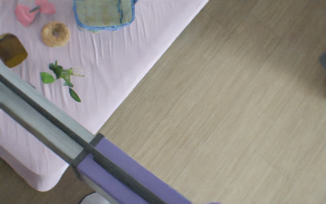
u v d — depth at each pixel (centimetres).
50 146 127.9
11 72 132.6
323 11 268.1
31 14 173.3
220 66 247.8
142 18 183.2
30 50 171.8
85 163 121.3
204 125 239.5
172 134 235.2
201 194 232.0
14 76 132.1
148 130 233.2
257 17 258.2
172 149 233.7
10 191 214.2
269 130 246.1
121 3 178.9
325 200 244.7
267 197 238.5
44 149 165.7
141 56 180.1
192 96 241.3
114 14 180.6
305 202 242.2
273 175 241.6
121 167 120.8
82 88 172.8
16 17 173.3
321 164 248.3
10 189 214.3
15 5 174.3
